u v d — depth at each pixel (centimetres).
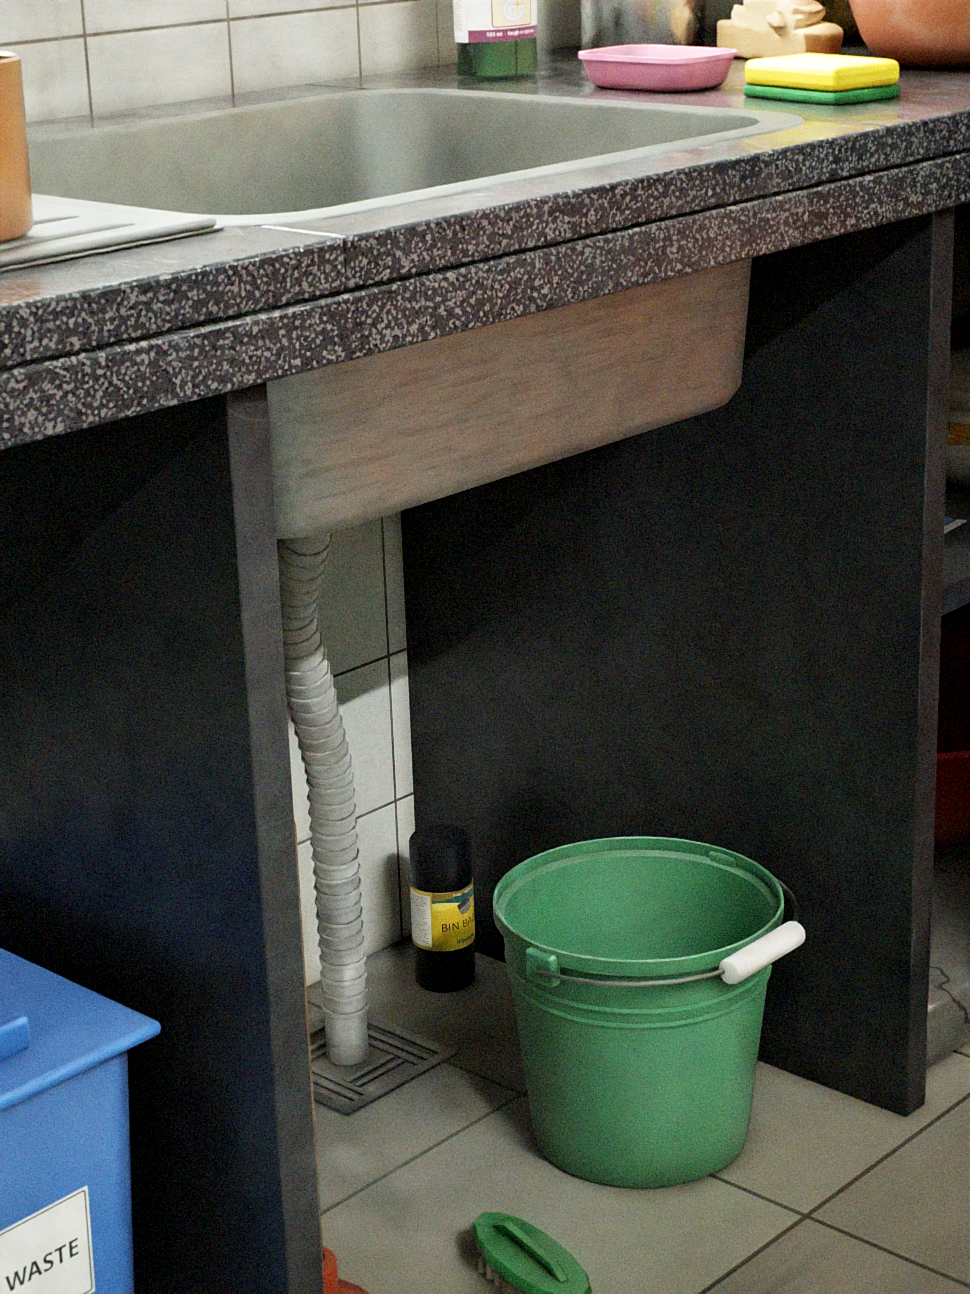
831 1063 205.7
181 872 142.6
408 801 233.1
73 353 117.5
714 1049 188.4
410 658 228.5
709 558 199.9
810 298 185.9
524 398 156.1
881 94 180.2
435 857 221.0
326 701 192.5
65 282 119.0
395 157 195.6
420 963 225.7
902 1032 199.4
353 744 225.6
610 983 182.0
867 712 192.9
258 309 125.8
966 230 243.5
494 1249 179.3
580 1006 186.1
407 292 133.2
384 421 146.6
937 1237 184.8
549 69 209.1
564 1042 188.8
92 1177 142.4
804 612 194.6
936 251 177.6
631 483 203.5
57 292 116.5
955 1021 211.1
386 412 146.6
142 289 119.7
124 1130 144.0
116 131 176.6
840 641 192.9
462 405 151.7
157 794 142.1
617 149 182.0
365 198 195.8
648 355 164.9
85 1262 143.5
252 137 186.3
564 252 142.5
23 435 115.5
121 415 119.8
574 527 209.4
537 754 220.2
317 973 228.3
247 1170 146.2
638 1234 186.5
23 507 143.6
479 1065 212.5
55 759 148.5
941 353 181.1
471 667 223.1
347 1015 210.2
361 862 229.8
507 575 216.6
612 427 163.9
